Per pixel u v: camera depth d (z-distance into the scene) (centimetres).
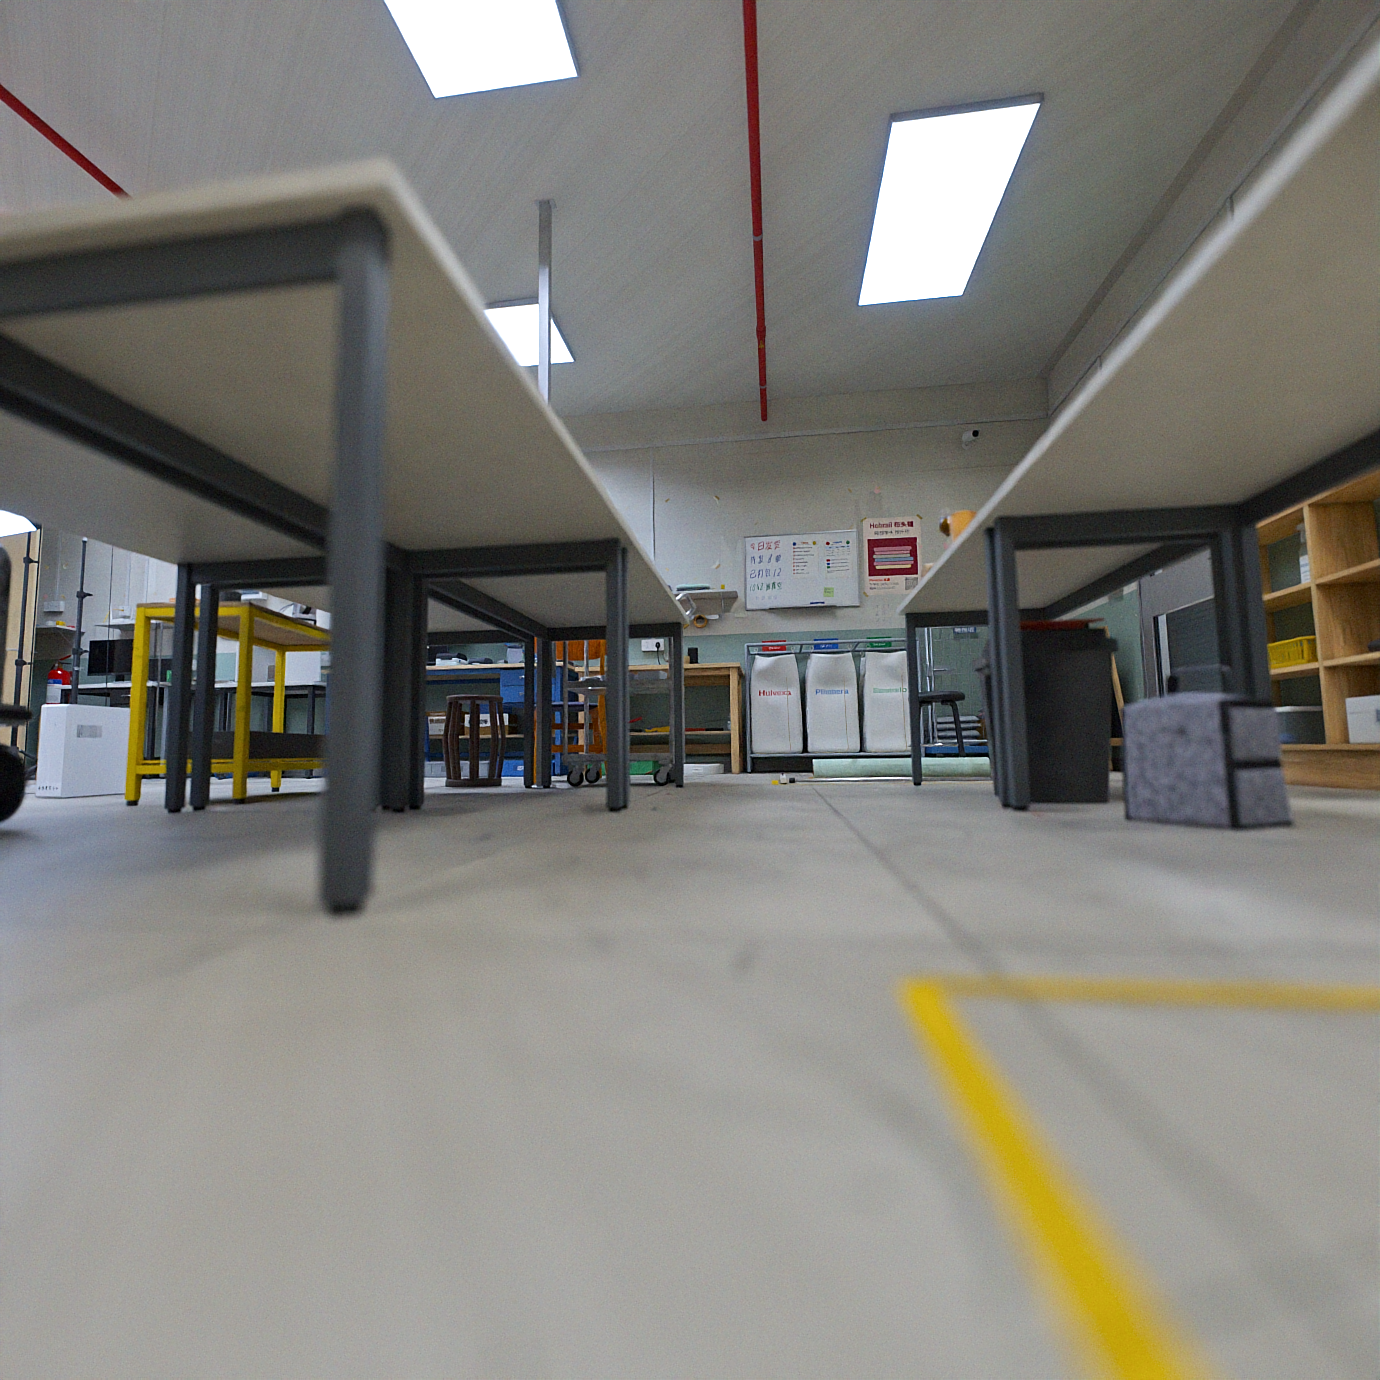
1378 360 101.9
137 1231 22.0
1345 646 228.4
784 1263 20.2
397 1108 29.4
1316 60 251.1
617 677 177.3
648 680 307.8
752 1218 22.2
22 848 119.4
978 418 501.3
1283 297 87.2
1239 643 165.7
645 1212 22.5
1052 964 48.0
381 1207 23.0
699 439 528.8
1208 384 108.0
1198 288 85.2
